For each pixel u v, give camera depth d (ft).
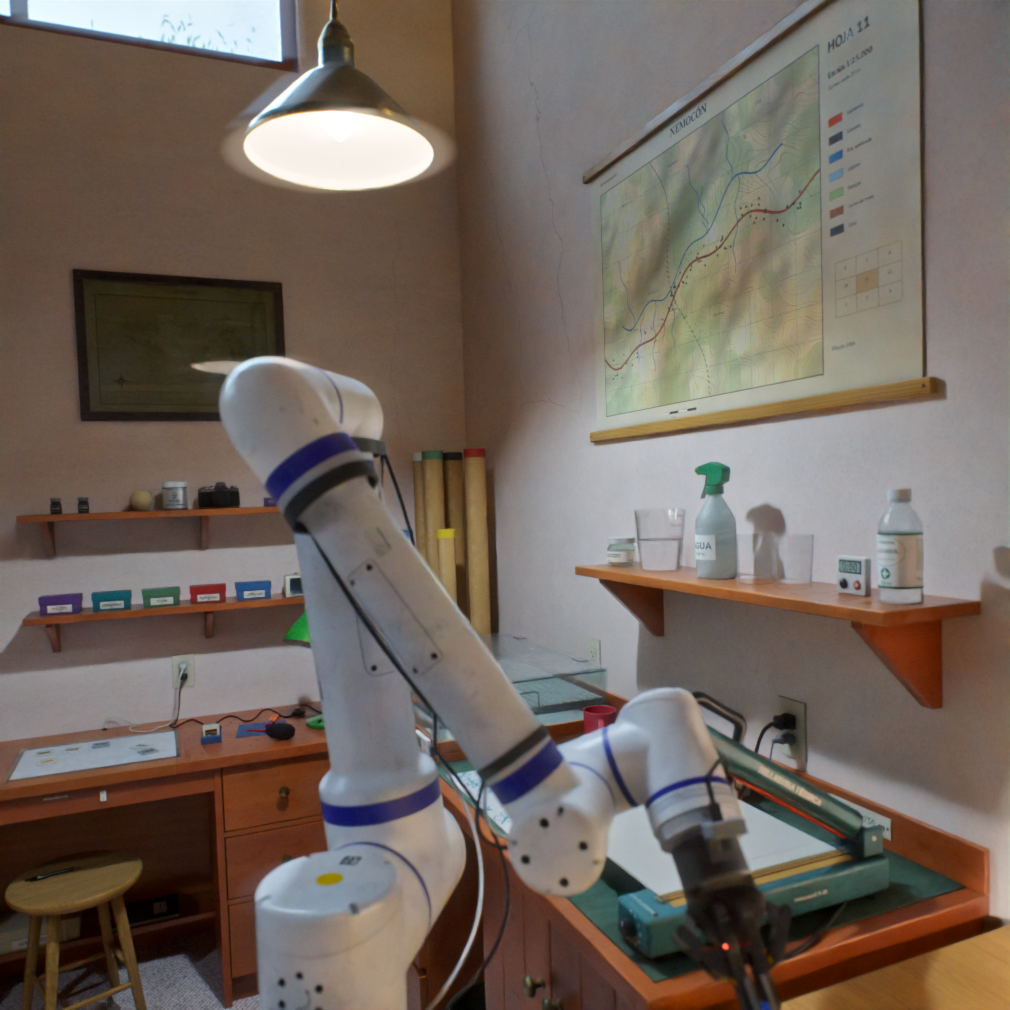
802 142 5.004
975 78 3.975
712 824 2.679
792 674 5.330
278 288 9.651
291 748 8.220
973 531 4.098
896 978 3.535
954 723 4.249
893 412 4.507
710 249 5.865
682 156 6.116
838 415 4.869
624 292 6.947
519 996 4.767
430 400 10.495
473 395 10.371
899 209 4.386
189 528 9.421
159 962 8.970
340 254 9.999
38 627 8.858
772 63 5.207
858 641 4.810
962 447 4.132
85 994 8.427
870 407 4.649
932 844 4.361
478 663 2.840
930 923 3.945
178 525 9.374
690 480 6.247
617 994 3.693
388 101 5.055
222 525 9.559
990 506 4.008
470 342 10.380
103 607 8.681
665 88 6.304
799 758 5.285
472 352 10.333
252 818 8.150
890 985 3.488
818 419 5.017
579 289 7.705
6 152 8.618
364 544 2.859
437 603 2.869
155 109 9.158
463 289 10.520
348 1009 2.691
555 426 8.300
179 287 9.288
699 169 5.937
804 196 5.010
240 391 2.894
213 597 9.103
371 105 4.872
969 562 4.127
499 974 5.050
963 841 4.192
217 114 9.411
